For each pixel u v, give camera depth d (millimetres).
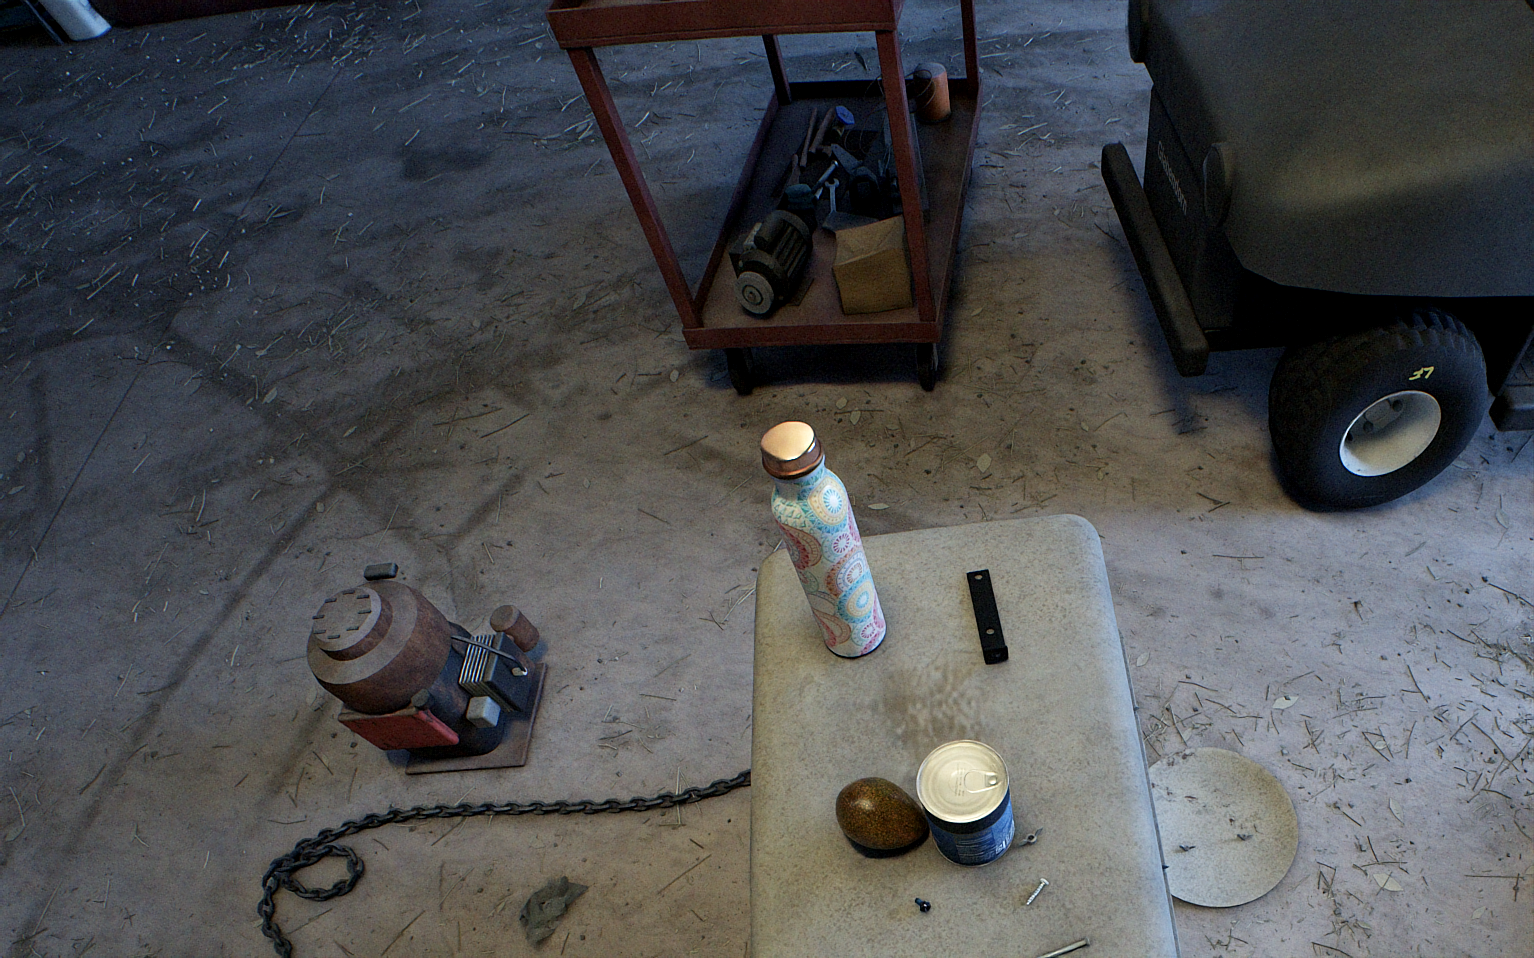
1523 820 1557
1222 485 1792
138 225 2256
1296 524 1759
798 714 925
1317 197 1136
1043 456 1821
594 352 1970
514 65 2435
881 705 926
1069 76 2315
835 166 1860
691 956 1500
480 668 1472
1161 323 1556
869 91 1967
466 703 1494
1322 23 1173
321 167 2299
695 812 1580
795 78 2342
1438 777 1583
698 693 1655
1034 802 890
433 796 1604
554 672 1681
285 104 2432
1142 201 1603
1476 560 1734
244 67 2528
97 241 2242
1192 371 1515
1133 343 1927
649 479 1830
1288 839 1542
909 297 1683
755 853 888
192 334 2074
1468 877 1525
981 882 866
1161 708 1627
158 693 1702
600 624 1713
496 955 1506
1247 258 1251
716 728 1631
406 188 2238
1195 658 1659
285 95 2451
